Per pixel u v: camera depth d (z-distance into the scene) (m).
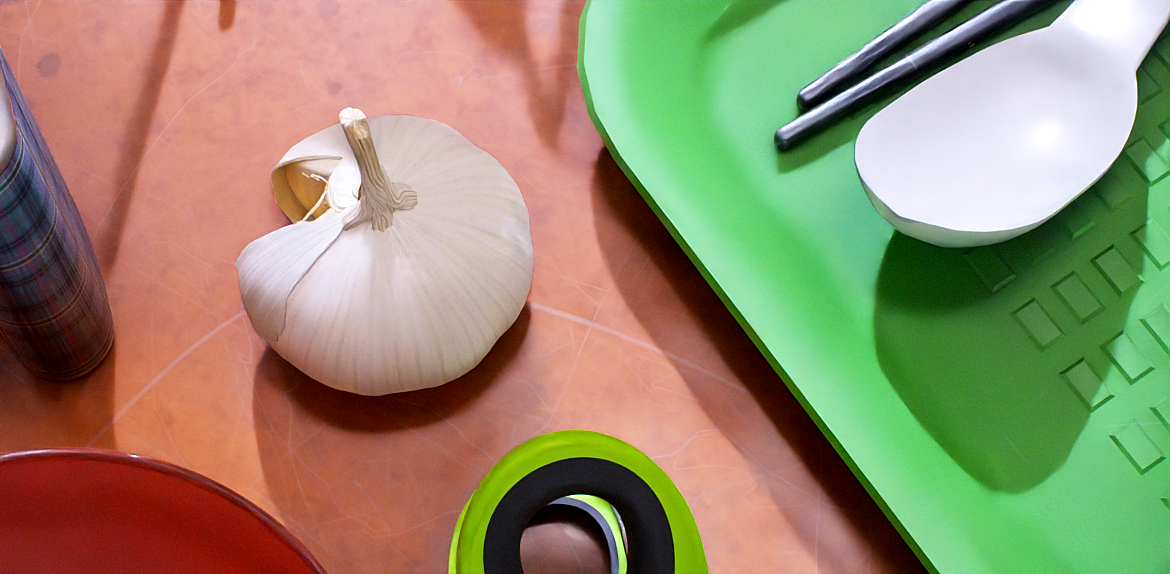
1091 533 0.462
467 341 0.452
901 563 0.465
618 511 0.416
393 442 0.474
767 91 0.500
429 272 0.445
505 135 0.501
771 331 0.459
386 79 0.506
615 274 0.489
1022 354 0.477
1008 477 0.466
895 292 0.482
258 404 0.476
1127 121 0.480
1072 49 0.494
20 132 0.395
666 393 0.479
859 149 0.468
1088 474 0.467
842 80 0.495
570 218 0.494
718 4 0.503
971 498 0.456
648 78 0.485
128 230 0.491
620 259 0.490
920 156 0.482
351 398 0.477
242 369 0.479
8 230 0.405
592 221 0.493
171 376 0.479
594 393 0.478
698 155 0.483
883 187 0.469
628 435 0.475
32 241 0.415
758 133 0.496
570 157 0.499
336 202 0.447
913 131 0.483
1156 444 0.470
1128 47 0.488
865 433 0.451
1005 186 0.482
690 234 0.467
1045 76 0.497
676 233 0.468
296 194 0.480
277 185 0.479
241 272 0.460
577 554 0.465
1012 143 0.492
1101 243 0.487
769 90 0.500
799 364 0.456
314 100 0.504
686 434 0.475
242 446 0.473
